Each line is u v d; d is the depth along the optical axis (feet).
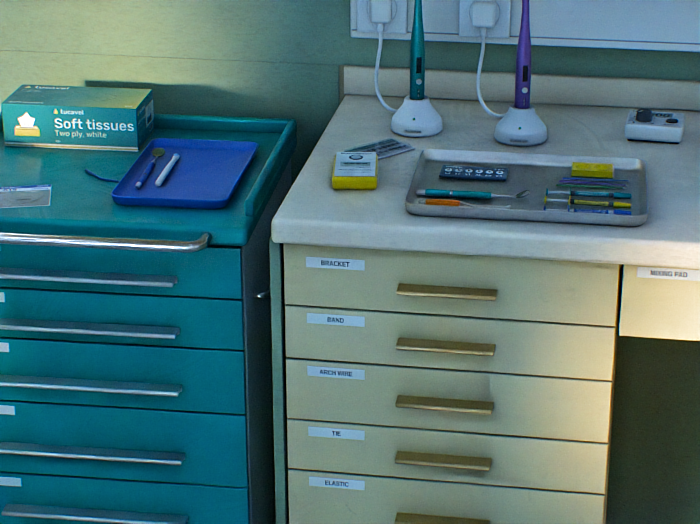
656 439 9.991
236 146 9.155
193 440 8.622
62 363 8.552
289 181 9.494
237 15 9.472
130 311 8.386
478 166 8.351
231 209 8.341
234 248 8.181
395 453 8.154
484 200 7.906
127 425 8.641
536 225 7.634
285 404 8.209
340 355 8.002
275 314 7.975
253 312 8.572
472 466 8.008
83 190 8.600
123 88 9.415
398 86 9.433
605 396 7.849
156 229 8.157
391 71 9.407
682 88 9.165
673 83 9.164
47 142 9.212
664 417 9.927
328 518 8.359
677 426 9.935
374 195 8.001
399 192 8.038
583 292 7.669
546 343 7.797
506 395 7.934
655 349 9.772
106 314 8.411
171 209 8.344
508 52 9.290
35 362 8.571
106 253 8.281
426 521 8.198
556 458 8.017
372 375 8.014
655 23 8.897
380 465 8.194
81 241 8.051
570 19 8.965
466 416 8.012
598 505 8.075
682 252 7.441
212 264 8.227
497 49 9.294
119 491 8.800
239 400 8.497
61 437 8.721
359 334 7.942
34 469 8.819
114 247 8.039
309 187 8.107
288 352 8.043
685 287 7.577
